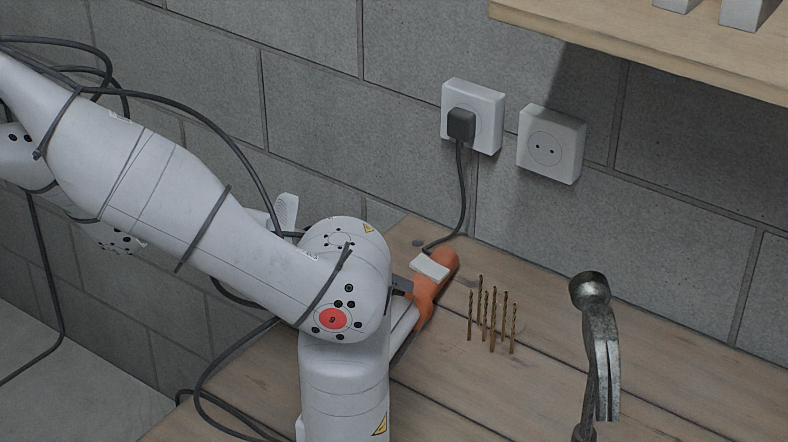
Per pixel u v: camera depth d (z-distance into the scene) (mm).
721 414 1283
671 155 1309
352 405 1063
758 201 1269
